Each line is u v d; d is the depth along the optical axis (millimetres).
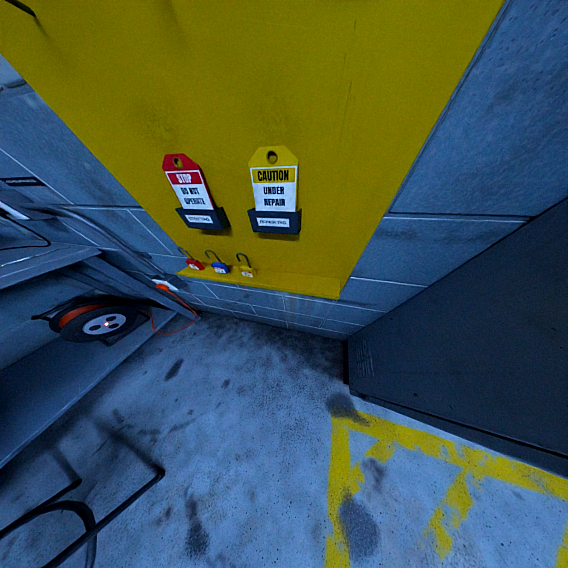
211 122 175
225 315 1110
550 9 97
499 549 416
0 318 659
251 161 196
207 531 450
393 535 436
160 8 121
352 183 193
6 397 592
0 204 389
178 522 463
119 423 653
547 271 168
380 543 428
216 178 230
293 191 209
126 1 122
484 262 234
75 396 587
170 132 193
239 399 708
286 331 998
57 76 172
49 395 592
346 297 469
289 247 321
